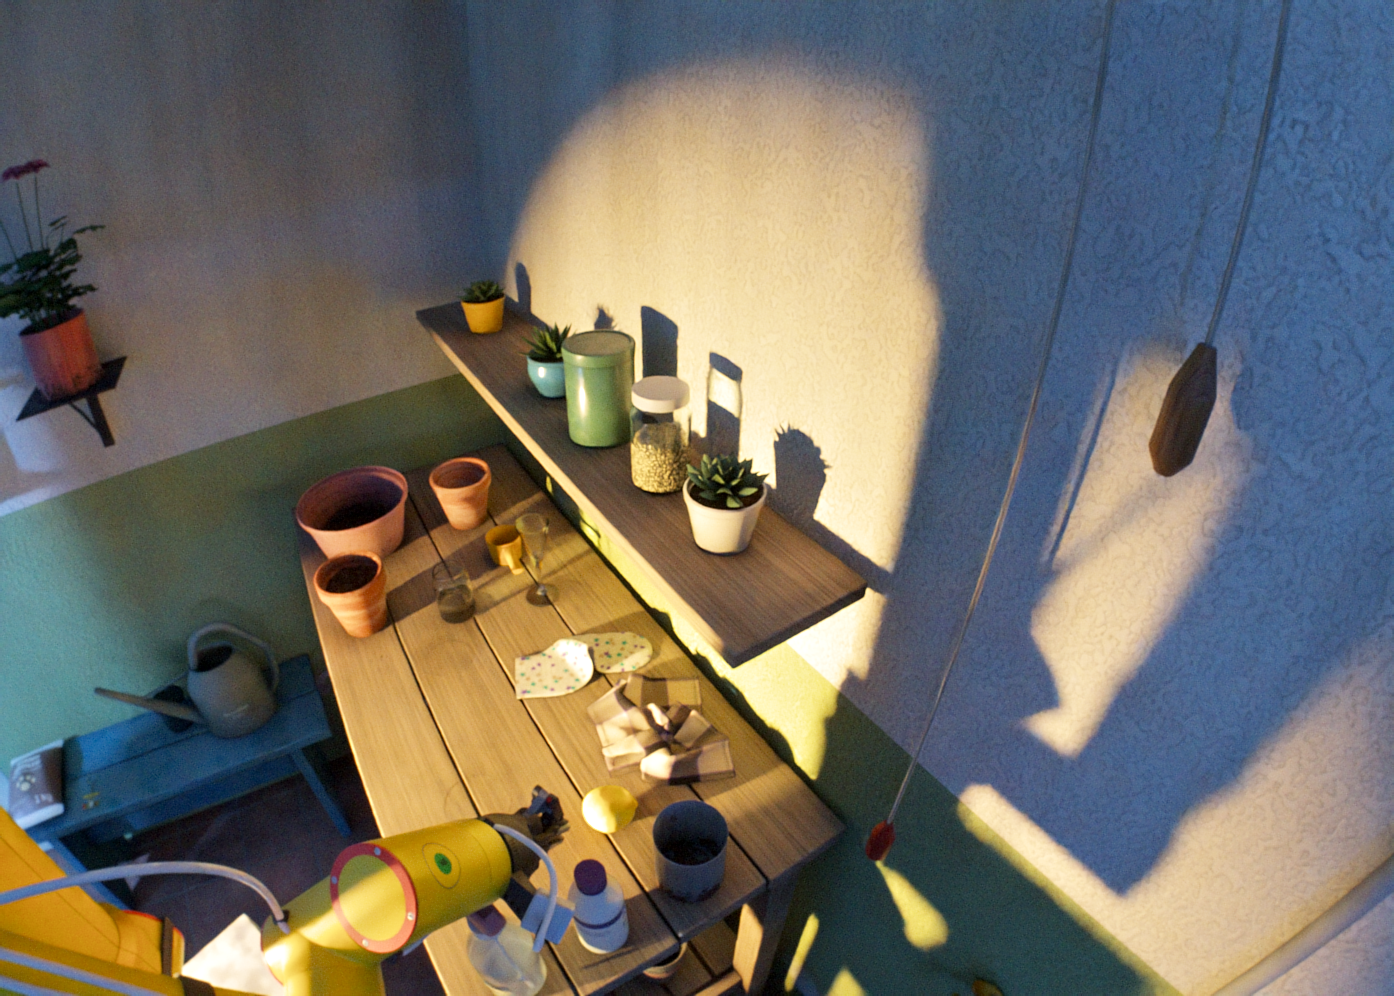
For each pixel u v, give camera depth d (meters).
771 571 0.684
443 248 1.370
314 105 1.077
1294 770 0.351
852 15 0.485
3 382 0.912
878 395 0.606
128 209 0.951
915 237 0.517
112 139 0.878
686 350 0.854
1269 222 0.297
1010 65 0.396
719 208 0.712
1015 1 0.373
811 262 0.624
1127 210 0.368
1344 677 0.315
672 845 0.809
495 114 1.162
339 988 0.377
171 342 1.106
